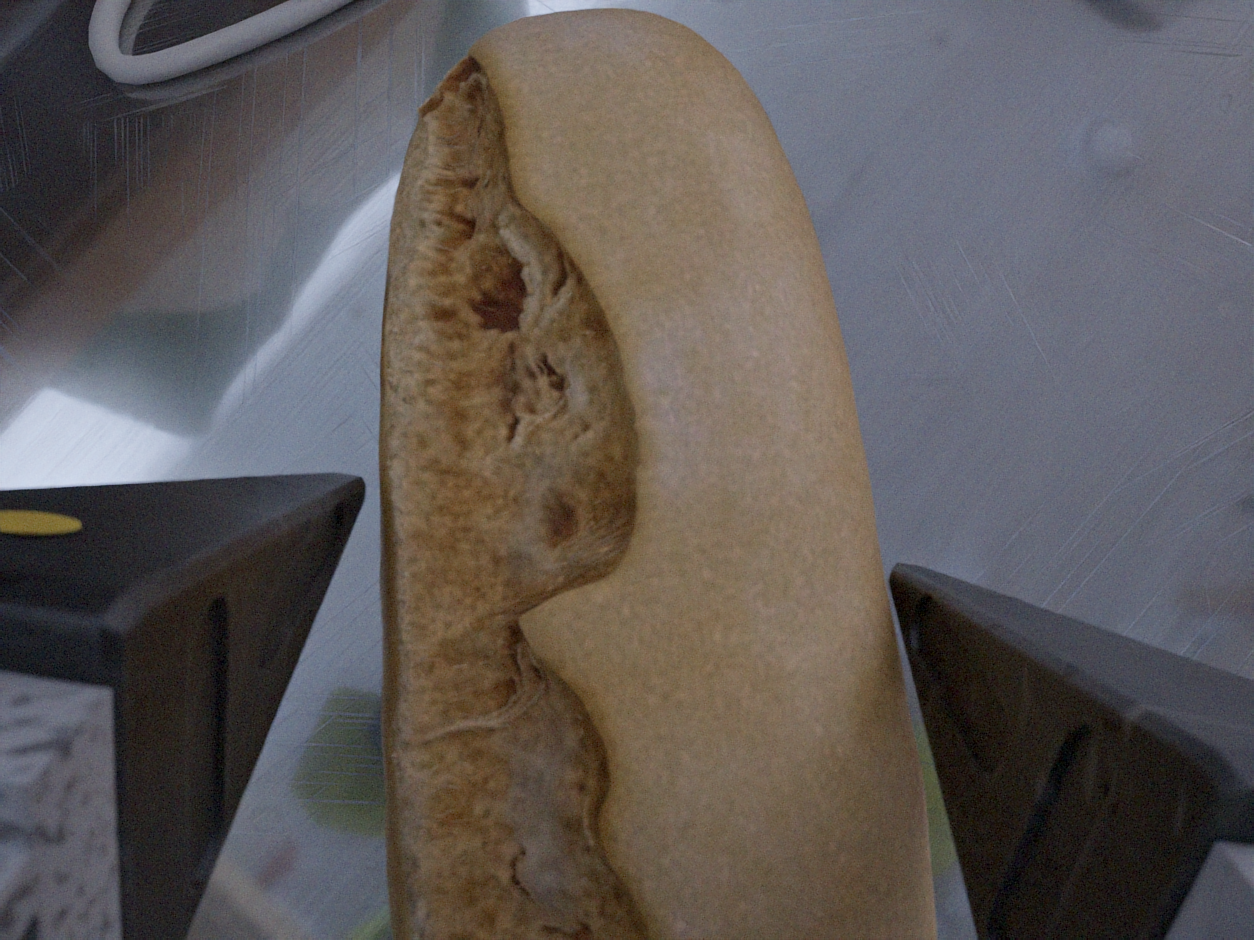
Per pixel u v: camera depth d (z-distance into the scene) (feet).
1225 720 0.209
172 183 0.537
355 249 0.523
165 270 0.525
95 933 0.171
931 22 0.538
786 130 0.527
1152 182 0.511
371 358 0.508
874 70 0.533
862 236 0.511
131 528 0.215
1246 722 0.211
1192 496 0.474
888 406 0.491
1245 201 0.507
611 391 0.316
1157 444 0.480
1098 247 0.504
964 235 0.509
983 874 0.262
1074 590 0.467
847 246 0.511
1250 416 0.481
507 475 0.346
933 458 0.484
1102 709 0.221
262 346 0.513
